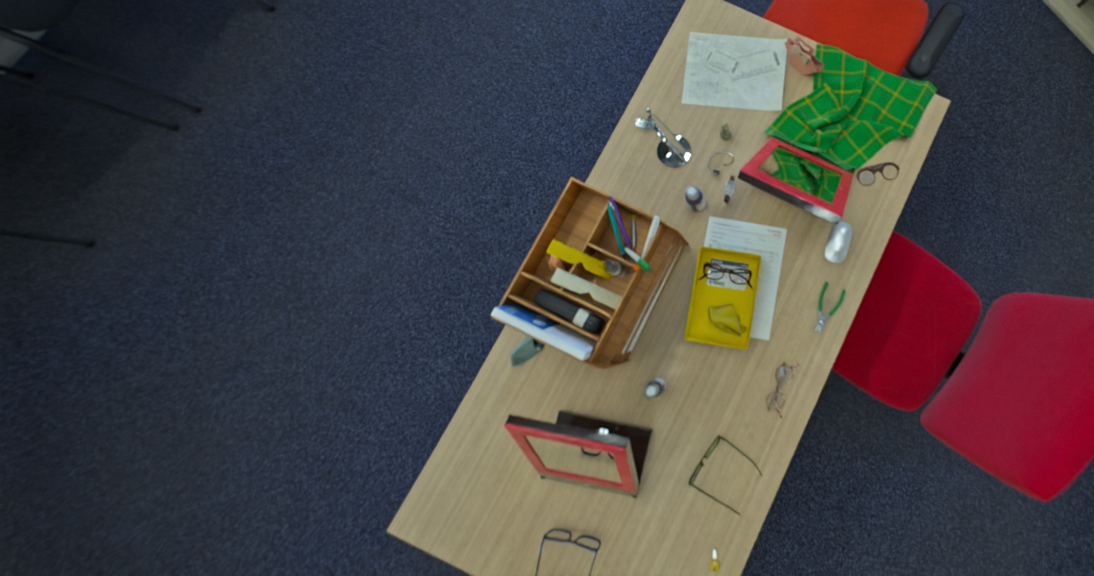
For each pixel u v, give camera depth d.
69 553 1.954
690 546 1.278
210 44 2.265
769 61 1.488
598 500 1.294
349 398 2.032
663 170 1.434
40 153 2.182
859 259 1.397
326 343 2.066
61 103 2.216
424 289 2.102
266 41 2.270
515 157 2.195
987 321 1.526
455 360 2.057
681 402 1.333
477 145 2.202
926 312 1.646
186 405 2.029
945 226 2.156
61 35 2.262
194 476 1.989
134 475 1.991
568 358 1.350
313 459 1.997
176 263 2.115
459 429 1.320
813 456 2.005
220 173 2.175
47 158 2.179
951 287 1.660
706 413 1.329
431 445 2.005
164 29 2.273
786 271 1.390
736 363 1.350
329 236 2.135
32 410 2.028
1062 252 2.141
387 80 2.247
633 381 1.341
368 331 2.074
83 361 2.055
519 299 1.120
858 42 1.711
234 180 2.171
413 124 2.216
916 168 1.439
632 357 1.351
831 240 1.381
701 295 1.372
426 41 2.278
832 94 1.455
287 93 2.233
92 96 2.222
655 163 1.438
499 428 1.321
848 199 1.424
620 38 2.287
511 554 1.274
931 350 1.630
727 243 1.401
